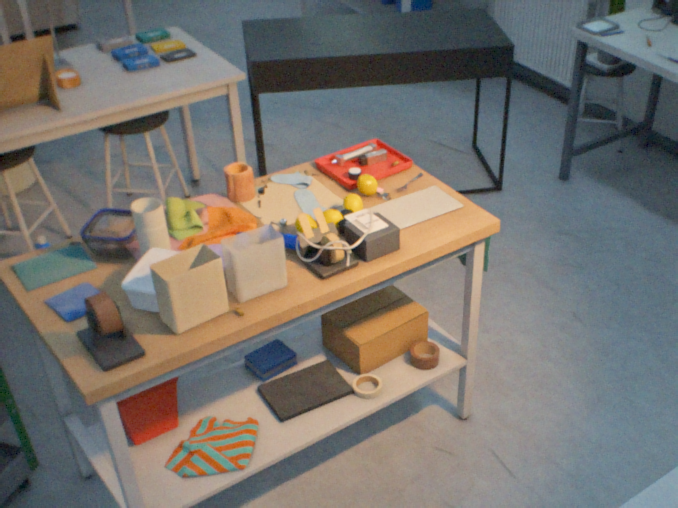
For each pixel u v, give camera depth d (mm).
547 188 4544
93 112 3330
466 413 3191
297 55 3821
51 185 4373
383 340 2908
